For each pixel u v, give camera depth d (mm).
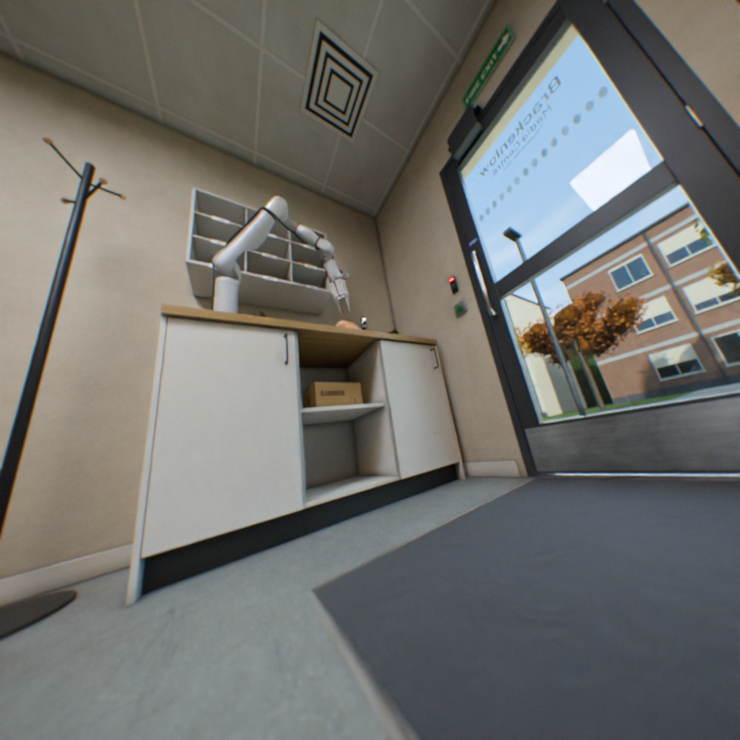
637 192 919
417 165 2068
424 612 413
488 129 1499
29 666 477
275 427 988
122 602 681
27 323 1064
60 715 352
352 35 1475
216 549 820
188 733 293
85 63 1399
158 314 1334
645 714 227
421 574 530
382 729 259
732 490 648
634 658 278
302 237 1332
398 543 725
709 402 769
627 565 434
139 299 1308
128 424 1137
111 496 1041
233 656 402
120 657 452
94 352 1150
